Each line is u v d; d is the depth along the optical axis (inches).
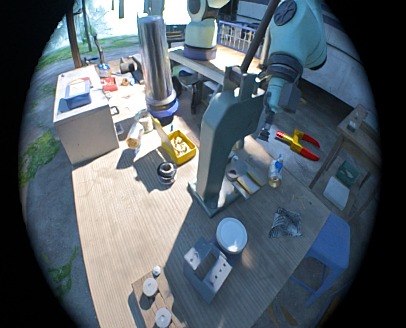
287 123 96.29
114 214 15.11
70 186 54.88
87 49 181.29
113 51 174.04
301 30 9.64
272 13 9.41
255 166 20.98
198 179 15.45
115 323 9.76
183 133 22.27
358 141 34.53
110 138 19.73
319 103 124.52
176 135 23.12
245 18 127.85
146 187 17.48
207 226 15.20
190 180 17.77
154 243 13.77
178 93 31.72
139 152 20.90
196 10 24.83
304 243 14.64
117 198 16.27
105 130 18.82
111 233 13.90
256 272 12.85
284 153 77.10
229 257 12.93
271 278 12.57
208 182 14.43
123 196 16.49
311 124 99.14
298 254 13.94
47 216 46.31
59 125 15.27
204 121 11.93
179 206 16.32
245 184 16.14
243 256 13.65
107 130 18.98
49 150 65.14
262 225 15.67
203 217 15.76
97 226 14.14
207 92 114.32
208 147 12.42
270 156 22.53
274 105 11.15
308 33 9.88
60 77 22.51
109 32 241.78
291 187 19.13
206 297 10.55
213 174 14.23
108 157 19.87
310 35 10.01
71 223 46.28
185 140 22.38
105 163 19.18
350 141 37.54
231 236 13.10
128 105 28.26
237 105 11.27
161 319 9.21
